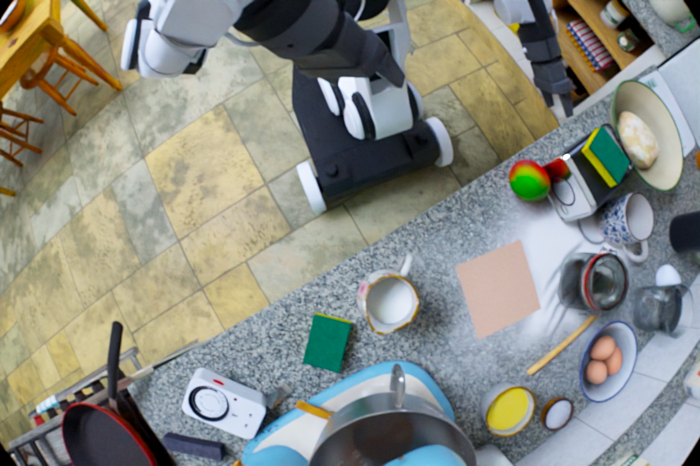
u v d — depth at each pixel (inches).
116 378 19.01
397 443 18.51
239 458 20.59
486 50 61.19
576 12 45.56
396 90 32.53
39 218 58.90
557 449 18.53
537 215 22.09
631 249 21.73
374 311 19.33
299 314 21.65
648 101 20.41
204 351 21.43
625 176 18.27
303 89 53.45
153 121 60.43
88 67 48.86
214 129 59.95
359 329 21.51
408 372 19.83
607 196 18.20
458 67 60.73
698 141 22.83
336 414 16.16
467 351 21.26
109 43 63.23
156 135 60.10
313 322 20.68
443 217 22.16
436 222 22.13
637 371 19.17
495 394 19.56
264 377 21.24
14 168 60.47
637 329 21.05
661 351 18.52
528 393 19.28
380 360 21.29
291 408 21.00
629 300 21.32
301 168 51.75
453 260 21.87
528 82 56.75
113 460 20.06
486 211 22.17
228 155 59.37
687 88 21.12
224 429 18.90
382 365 20.15
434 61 60.89
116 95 61.41
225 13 9.25
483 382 21.01
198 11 9.04
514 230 22.02
